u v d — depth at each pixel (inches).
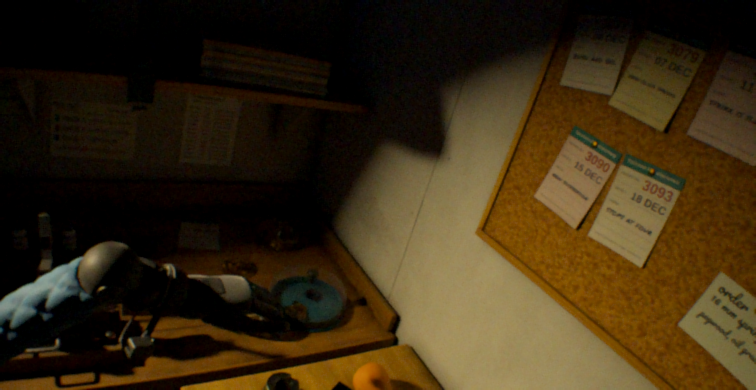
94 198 41.56
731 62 16.51
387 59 40.41
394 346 36.43
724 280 17.04
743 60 16.07
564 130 24.27
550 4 25.20
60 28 28.25
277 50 37.00
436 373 34.65
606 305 22.06
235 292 21.25
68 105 36.91
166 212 46.33
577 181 23.55
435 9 34.43
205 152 46.39
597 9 22.05
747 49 15.88
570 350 24.38
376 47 42.03
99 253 16.86
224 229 46.75
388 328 38.87
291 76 37.58
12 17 30.87
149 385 27.40
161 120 42.36
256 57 35.50
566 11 23.56
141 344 16.31
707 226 17.75
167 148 44.10
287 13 43.35
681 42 18.36
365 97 43.81
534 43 26.38
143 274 18.33
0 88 32.92
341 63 48.21
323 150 52.07
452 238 33.12
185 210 47.58
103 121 39.35
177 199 46.44
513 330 28.06
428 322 35.55
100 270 16.51
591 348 23.22
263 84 36.74
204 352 30.90
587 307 23.03
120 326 28.57
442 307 34.09
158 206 45.68
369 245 43.28
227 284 21.50
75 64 29.67
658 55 19.38
